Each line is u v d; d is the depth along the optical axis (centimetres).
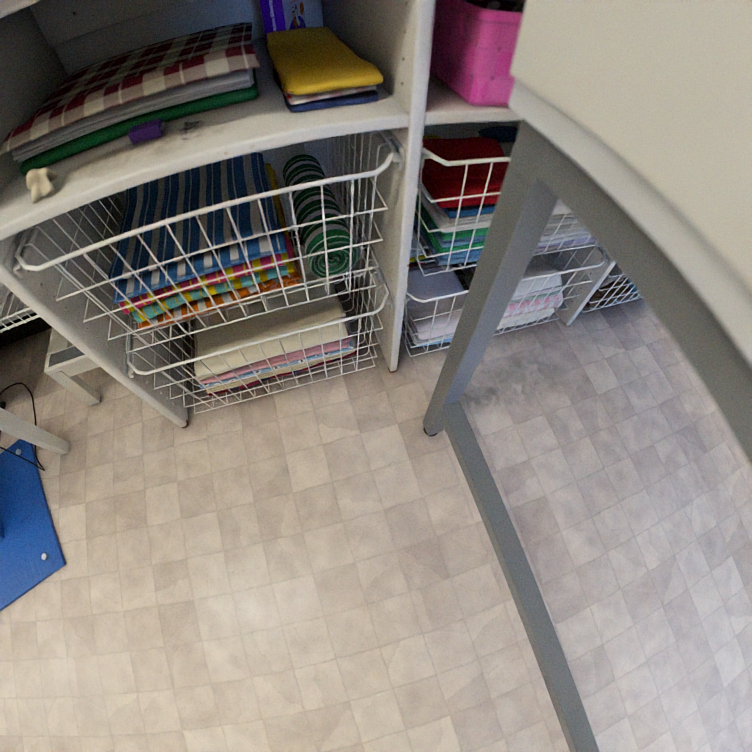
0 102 34.6
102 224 65.9
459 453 69.2
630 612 69.6
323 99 39.6
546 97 20.3
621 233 20.6
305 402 96.9
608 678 62.8
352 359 99.7
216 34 50.6
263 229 59.1
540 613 53.8
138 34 52.1
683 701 57.5
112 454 89.1
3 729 51.5
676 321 18.5
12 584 69.0
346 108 39.8
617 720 57.7
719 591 69.3
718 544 75.2
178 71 36.5
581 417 94.3
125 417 94.4
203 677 64.5
